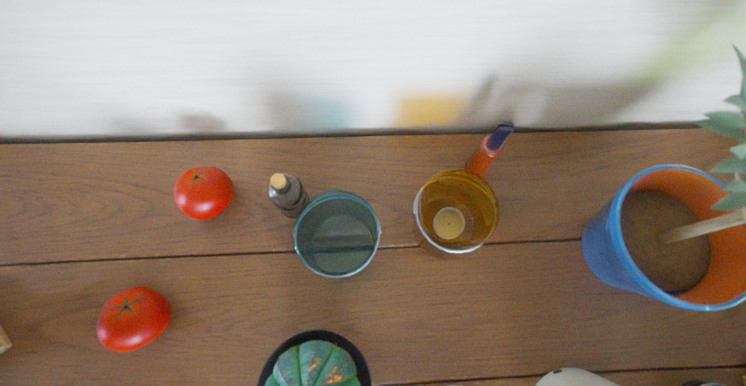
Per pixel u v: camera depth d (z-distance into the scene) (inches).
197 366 17.37
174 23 13.27
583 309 18.95
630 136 22.11
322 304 18.45
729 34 15.36
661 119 22.40
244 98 18.05
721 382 18.24
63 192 19.55
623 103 20.31
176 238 19.09
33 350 17.32
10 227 18.91
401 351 17.96
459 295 18.88
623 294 19.27
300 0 12.55
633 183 16.07
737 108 21.58
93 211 19.32
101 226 19.11
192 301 18.21
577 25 14.34
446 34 14.47
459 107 19.89
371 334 18.13
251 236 19.30
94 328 17.67
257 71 16.10
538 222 20.24
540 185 20.89
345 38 14.42
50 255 18.58
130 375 17.15
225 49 14.67
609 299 19.16
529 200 20.59
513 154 21.40
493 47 15.34
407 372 17.69
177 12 12.80
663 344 18.62
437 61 16.05
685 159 21.81
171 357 17.44
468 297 18.87
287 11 12.98
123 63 15.20
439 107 19.79
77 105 17.97
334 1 12.66
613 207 15.95
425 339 18.17
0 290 18.02
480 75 17.19
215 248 19.03
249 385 17.23
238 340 17.78
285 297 18.47
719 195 16.53
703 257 16.66
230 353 17.59
